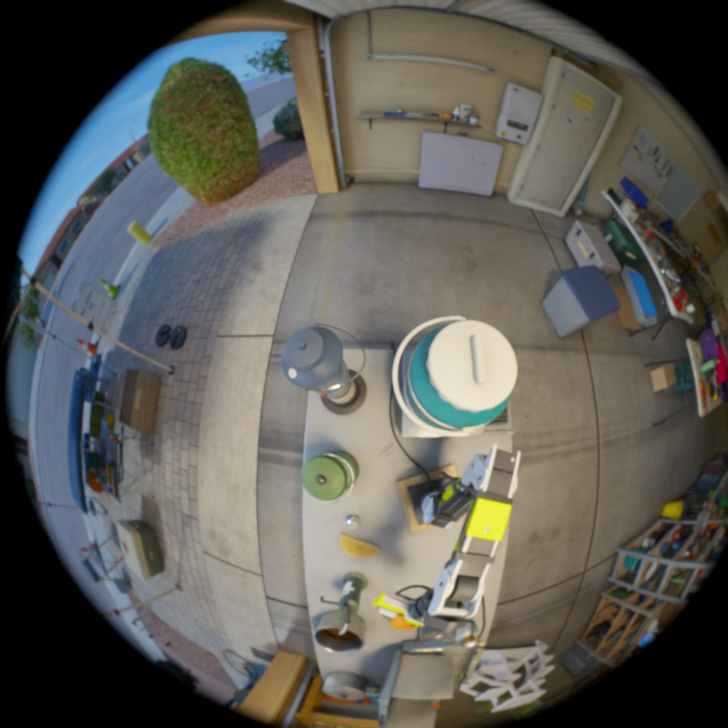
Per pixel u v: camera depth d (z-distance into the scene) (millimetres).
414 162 2181
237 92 1185
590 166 1455
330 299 1831
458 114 1382
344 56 866
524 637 779
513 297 1849
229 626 785
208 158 1732
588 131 1042
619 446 1378
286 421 1514
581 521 1193
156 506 1176
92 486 895
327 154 1851
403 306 1805
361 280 1891
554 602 913
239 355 1676
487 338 434
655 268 1206
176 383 1589
